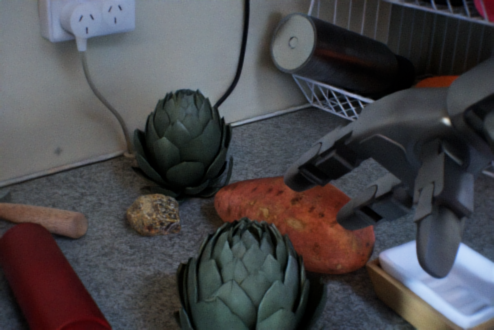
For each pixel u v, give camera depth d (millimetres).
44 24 733
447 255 343
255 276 436
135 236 684
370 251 580
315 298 490
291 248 468
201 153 723
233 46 950
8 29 723
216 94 961
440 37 1269
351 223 522
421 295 536
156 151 712
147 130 761
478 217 752
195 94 745
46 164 816
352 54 949
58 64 780
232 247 448
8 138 770
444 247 344
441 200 359
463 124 370
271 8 973
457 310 502
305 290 457
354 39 960
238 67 964
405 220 739
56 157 822
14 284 535
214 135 731
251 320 440
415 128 400
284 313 429
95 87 770
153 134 724
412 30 1176
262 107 1033
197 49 909
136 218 679
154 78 879
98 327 471
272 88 1033
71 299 488
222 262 448
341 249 575
